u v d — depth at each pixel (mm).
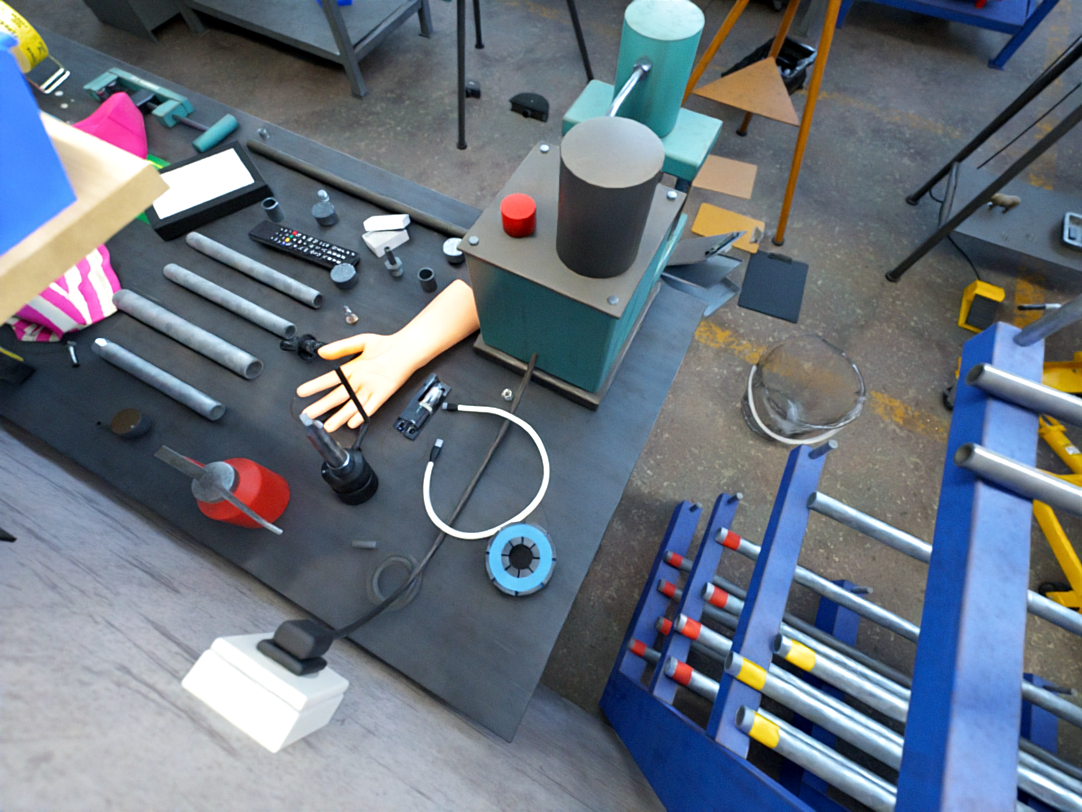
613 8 2739
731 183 2123
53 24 2599
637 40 522
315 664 369
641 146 429
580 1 2768
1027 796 1116
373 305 796
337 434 695
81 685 275
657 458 1563
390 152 2197
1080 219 1694
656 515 1482
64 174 248
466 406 706
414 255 844
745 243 1963
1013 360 415
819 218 2039
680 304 803
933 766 298
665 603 1281
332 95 2372
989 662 314
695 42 527
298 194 906
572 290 510
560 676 1291
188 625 424
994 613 327
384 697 522
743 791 458
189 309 789
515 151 2208
